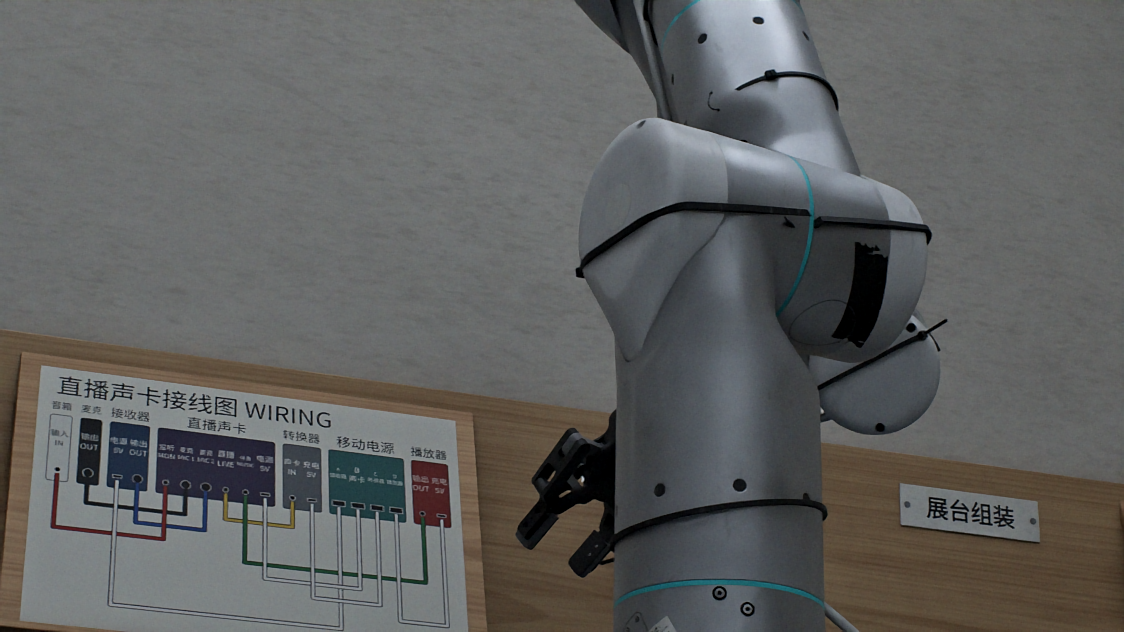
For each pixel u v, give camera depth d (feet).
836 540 8.070
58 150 7.722
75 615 6.811
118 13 7.979
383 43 8.277
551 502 6.217
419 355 7.876
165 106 7.908
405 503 7.461
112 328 7.555
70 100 7.802
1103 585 8.357
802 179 4.685
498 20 8.470
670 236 4.500
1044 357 8.710
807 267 4.641
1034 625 8.203
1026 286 8.803
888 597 8.054
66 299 7.540
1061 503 8.427
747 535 4.305
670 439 4.403
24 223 7.589
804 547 4.365
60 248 7.598
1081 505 8.452
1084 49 9.323
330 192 7.992
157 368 7.492
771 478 4.366
